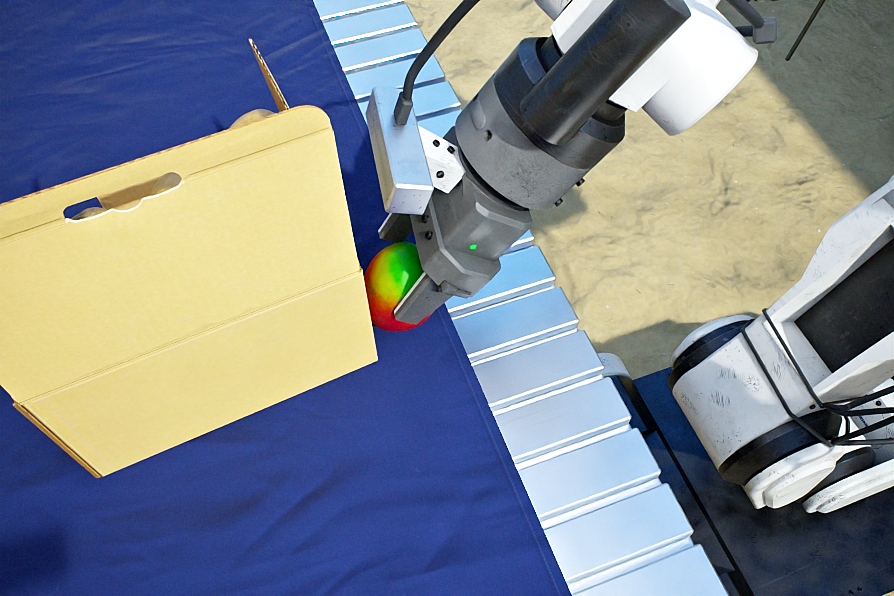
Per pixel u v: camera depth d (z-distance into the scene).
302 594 0.515
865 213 0.715
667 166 1.839
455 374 0.607
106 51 0.834
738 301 1.617
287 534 0.538
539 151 0.448
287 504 0.550
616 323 1.593
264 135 0.390
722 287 1.638
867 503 1.199
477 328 0.632
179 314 0.459
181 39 0.844
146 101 0.788
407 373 0.608
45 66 0.821
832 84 1.990
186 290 0.446
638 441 0.575
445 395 0.597
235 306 0.476
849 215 0.725
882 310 0.739
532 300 0.647
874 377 0.758
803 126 1.907
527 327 0.632
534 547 0.531
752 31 0.414
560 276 1.662
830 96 1.966
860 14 2.150
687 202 1.772
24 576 0.524
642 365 1.536
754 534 1.175
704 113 0.412
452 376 0.606
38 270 0.390
